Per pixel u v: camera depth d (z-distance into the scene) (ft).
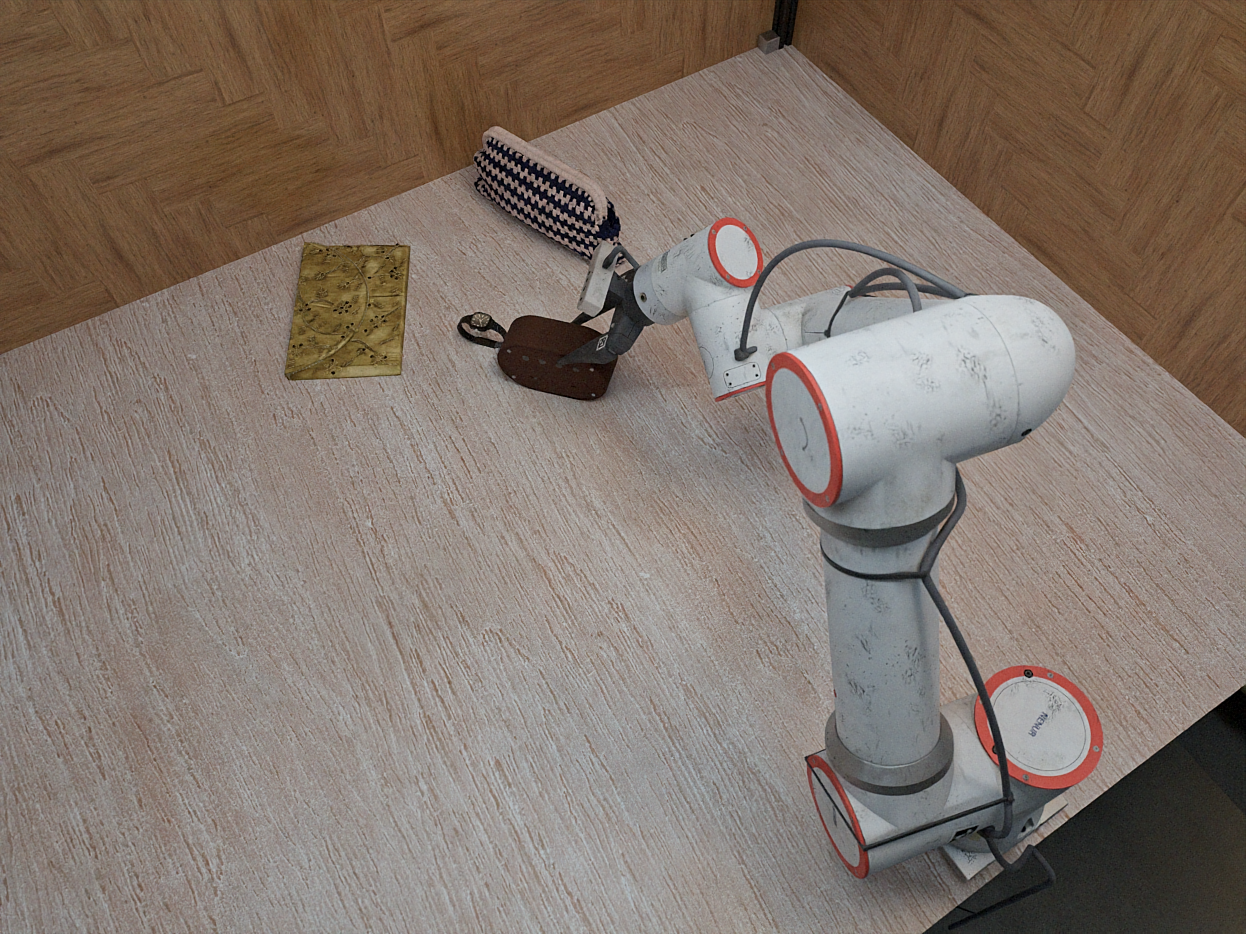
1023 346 2.206
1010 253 5.031
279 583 4.029
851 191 5.264
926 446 2.192
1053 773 2.907
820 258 5.006
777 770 3.643
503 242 5.050
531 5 4.822
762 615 3.969
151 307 4.800
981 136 4.947
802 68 5.805
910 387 2.150
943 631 3.938
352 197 5.074
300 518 4.190
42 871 3.449
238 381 4.569
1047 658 3.882
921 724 2.716
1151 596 4.027
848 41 5.472
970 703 3.091
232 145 4.496
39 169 4.107
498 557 4.098
